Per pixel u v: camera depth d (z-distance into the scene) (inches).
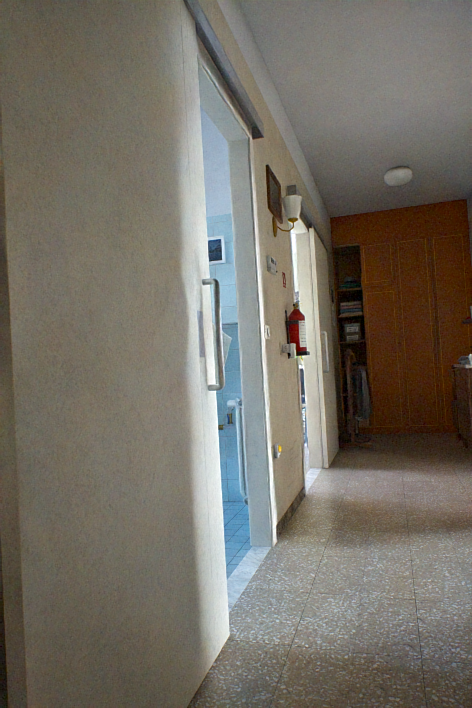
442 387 245.39
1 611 32.99
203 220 68.48
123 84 48.93
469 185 225.93
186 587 55.53
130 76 50.45
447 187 226.90
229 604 77.82
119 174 47.04
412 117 159.80
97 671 38.78
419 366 248.49
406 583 81.62
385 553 94.96
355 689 55.75
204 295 66.98
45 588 33.77
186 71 65.85
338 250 269.01
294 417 134.28
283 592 80.91
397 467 171.63
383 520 114.88
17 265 33.17
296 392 139.41
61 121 38.85
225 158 141.21
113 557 41.93
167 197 57.35
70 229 39.07
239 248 104.53
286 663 61.41
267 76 128.70
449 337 244.77
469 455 185.43
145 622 46.36
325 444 176.25
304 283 179.84
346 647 64.14
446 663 59.56
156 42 57.16
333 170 199.50
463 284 243.29
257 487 102.81
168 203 57.51
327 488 147.87
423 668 58.85
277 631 69.01
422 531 105.99
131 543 44.86
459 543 97.90
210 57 83.77
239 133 101.90
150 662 46.77
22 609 31.71
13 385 32.15
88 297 40.84
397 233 252.92
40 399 34.49
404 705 52.70
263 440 102.58
